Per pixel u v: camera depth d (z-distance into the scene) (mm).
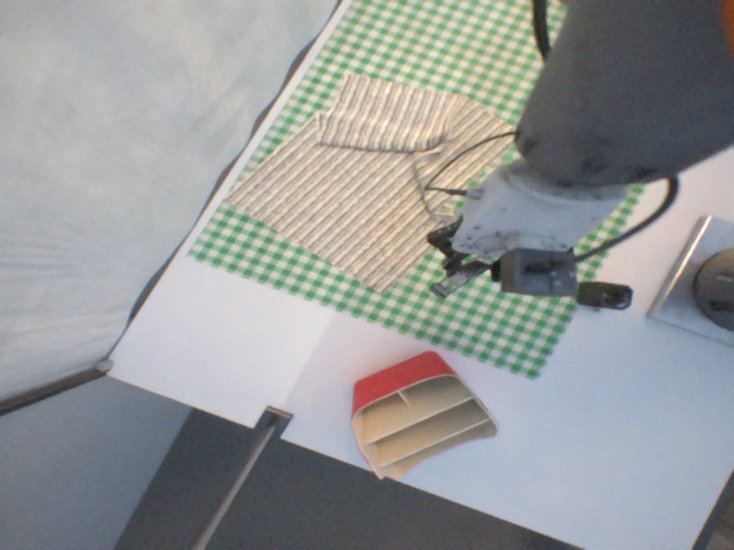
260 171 534
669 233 534
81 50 260
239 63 429
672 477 510
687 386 519
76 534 866
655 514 507
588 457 512
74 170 303
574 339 523
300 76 549
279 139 542
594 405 517
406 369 476
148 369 520
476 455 512
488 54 551
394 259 526
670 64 86
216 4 346
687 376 520
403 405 436
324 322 524
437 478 510
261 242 531
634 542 504
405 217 530
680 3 76
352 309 525
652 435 514
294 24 493
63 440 601
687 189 538
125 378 519
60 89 261
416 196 532
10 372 367
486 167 535
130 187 373
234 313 525
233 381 519
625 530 506
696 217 535
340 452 512
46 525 699
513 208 182
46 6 226
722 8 72
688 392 518
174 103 367
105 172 334
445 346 522
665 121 99
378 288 523
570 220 185
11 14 214
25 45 228
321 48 552
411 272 529
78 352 451
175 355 521
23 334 359
